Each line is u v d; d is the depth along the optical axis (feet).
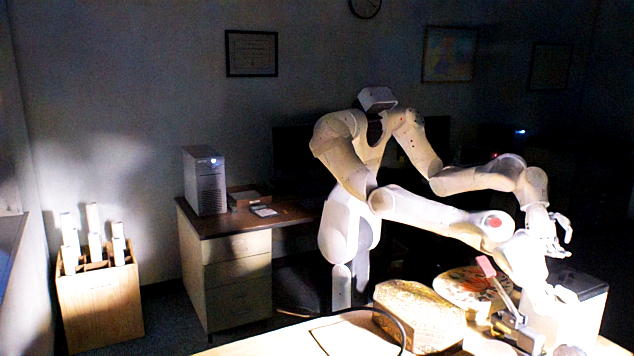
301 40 10.478
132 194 9.599
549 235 4.126
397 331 4.138
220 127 10.119
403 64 12.027
